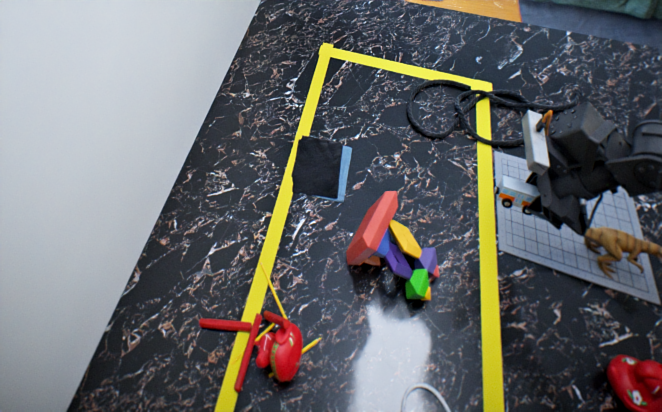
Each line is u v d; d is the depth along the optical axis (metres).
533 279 0.873
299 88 1.252
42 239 0.674
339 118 1.171
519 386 0.762
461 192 1.006
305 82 1.265
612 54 1.244
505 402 0.749
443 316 0.842
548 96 1.165
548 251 0.903
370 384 0.780
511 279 0.876
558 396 0.749
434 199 1.000
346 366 0.800
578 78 1.197
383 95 1.211
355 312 0.858
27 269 0.653
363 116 1.169
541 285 0.865
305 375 0.796
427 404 0.755
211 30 1.171
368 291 0.882
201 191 1.059
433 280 0.886
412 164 1.063
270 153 1.115
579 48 1.269
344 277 0.903
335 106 1.199
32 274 0.664
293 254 0.942
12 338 0.642
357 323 0.845
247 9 1.416
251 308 0.877
